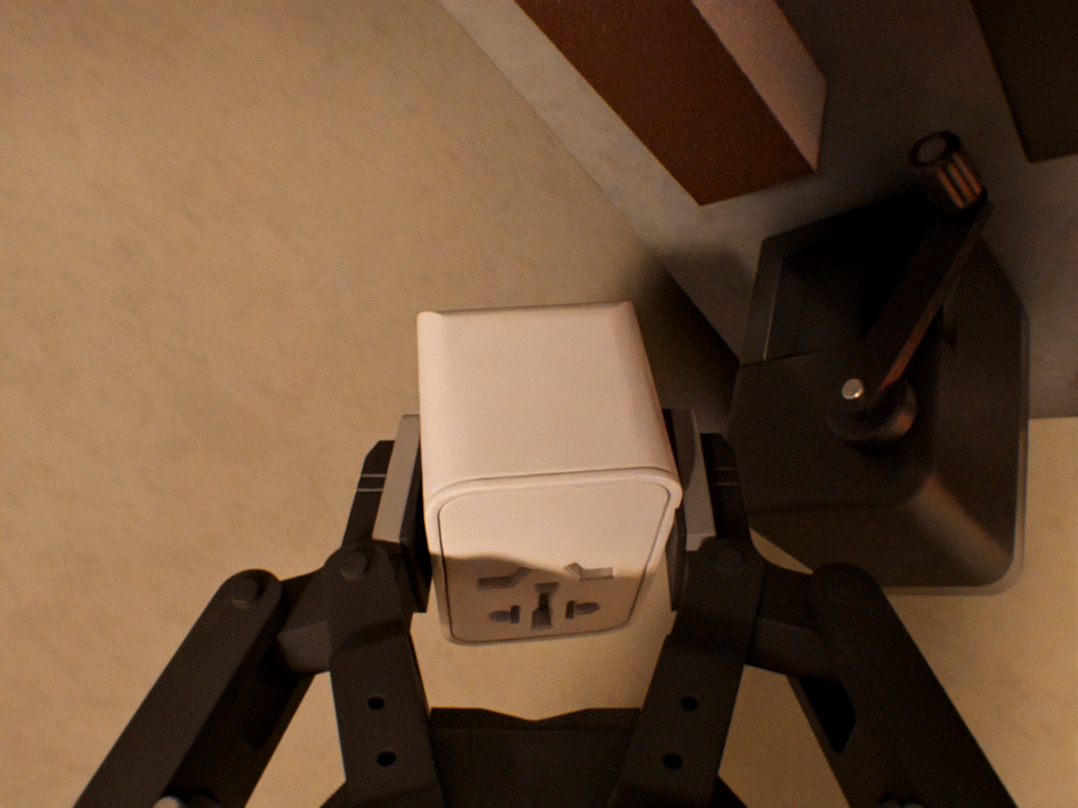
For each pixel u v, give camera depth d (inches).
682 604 5.02
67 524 7.57
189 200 8.71
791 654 5.22
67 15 7.65
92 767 7.56
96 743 7.62
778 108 7.99
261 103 9.45
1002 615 13.07
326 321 10.12
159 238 8.43
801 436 9.42
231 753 4.87
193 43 8.75
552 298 13.63
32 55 7.39
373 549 5.53
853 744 4.65
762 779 14.26
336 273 10.26
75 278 7.72
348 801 4.20
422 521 6.15
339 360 10.25
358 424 10.44
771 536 10.18
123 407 8.07
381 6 10.96
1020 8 5.58
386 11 11.03
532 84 10.45
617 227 15.25
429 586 6.33
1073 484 13.30
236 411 9.10
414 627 10.99
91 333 7.84
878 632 4.73
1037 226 10.01
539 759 4.33
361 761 4.13
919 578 10.13
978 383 9.44
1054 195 9.46
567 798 4.15
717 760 4.01
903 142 9.51
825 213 11.08
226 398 9.01
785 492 9.23
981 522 9.00
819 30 8.47
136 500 8.13
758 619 5.12
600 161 11.46
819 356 9.76
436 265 11.62
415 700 4.40
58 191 7.59
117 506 7.97
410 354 11.17
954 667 13.16
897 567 9.97
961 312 9.35
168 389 8.47
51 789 7.24
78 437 7.70
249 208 9.31
